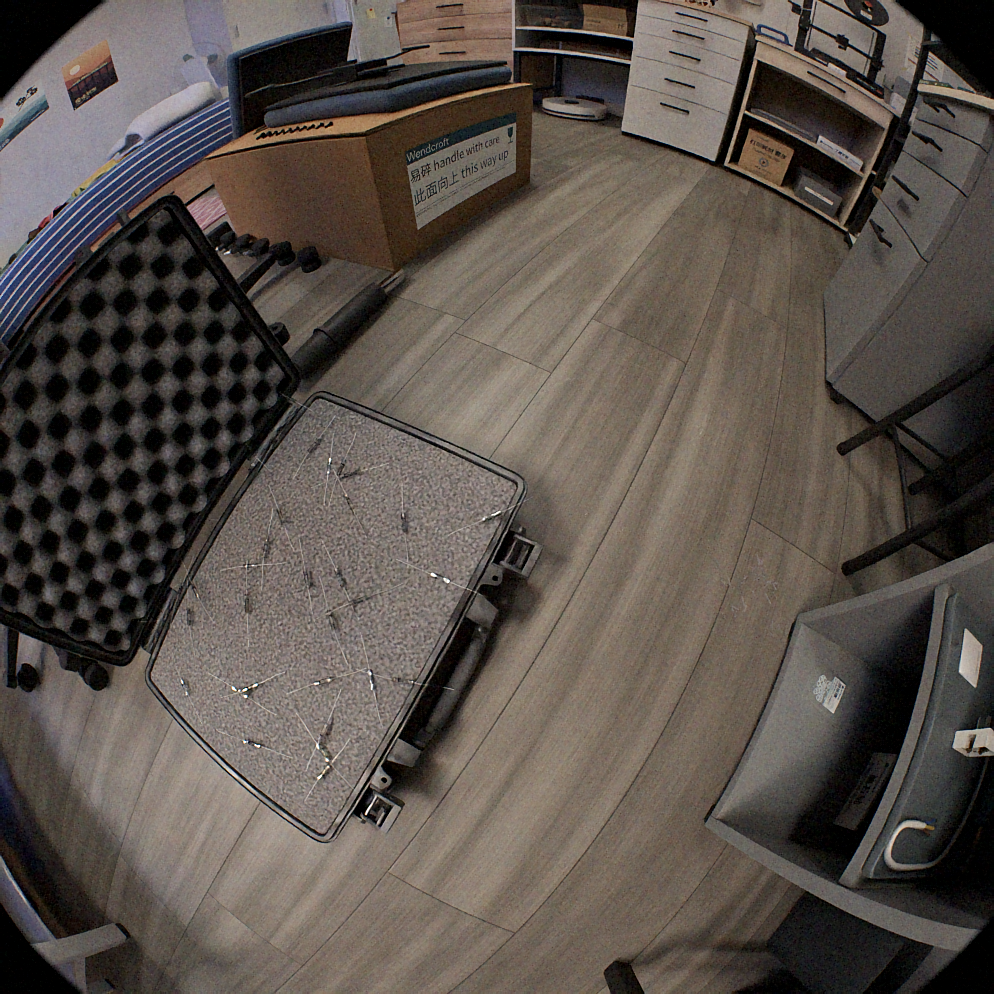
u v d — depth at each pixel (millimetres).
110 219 832
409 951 288
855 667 384
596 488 543
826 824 296
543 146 1095
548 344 647
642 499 536
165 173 927
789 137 994
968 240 173
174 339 331
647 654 457
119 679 421
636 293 709
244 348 424
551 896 333
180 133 826
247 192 664
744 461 559
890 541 390
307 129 489
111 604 329
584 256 759
